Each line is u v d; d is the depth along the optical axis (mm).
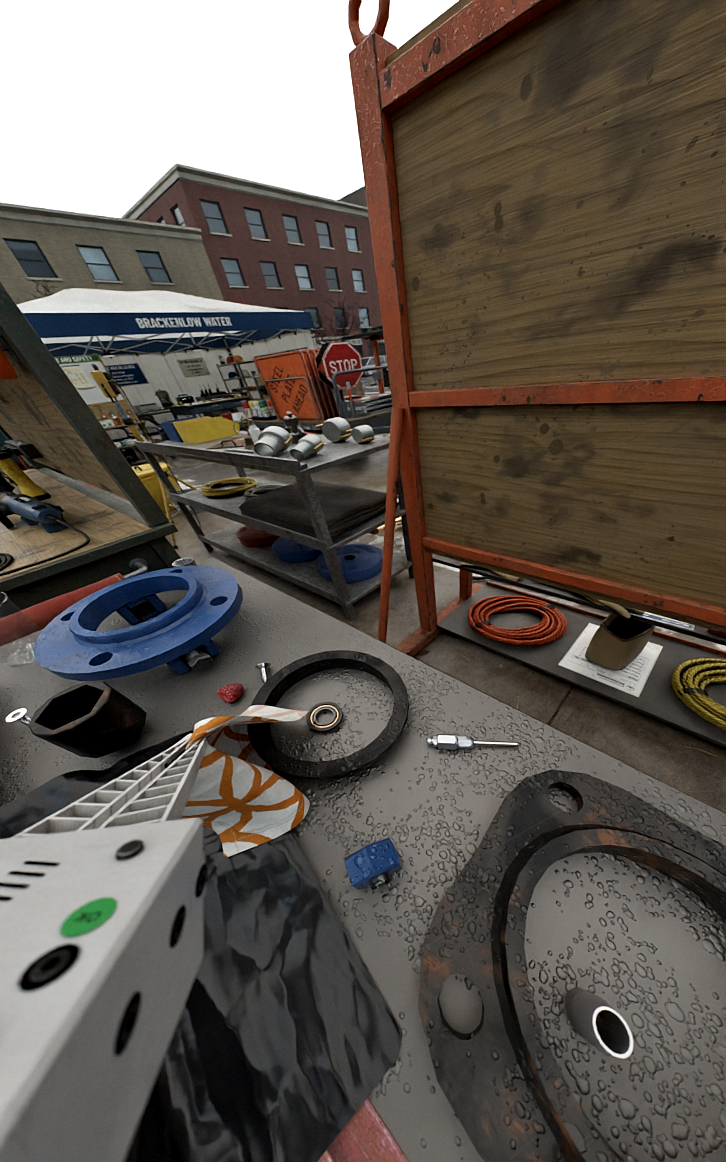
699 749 955
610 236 464
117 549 772
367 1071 168
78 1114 56
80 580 770
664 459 581
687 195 408
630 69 380
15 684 432
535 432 681
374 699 356
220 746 309
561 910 210
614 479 648
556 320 553
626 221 447
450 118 486
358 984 192
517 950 177
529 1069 155
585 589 818
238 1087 166
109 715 304
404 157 542
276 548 1929
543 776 262
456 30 423
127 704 328
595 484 674
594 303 514
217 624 413
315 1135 155
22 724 376
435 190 544
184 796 155
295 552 2000
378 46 476
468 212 537
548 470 713
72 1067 56
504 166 483
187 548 2502
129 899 79
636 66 376
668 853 204
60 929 73
